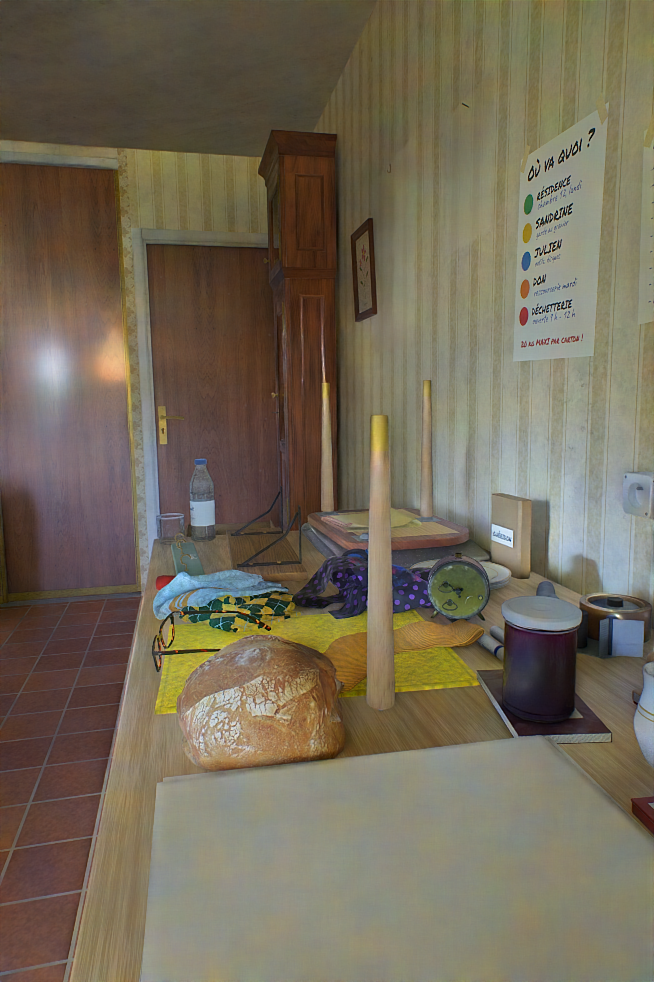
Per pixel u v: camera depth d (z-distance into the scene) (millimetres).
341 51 2678
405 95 2110
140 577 4005
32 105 3130
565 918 439
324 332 3003
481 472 1683
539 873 480
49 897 1573
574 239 1255
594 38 1182
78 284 3741
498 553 1420
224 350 3923
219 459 3995
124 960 449
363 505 2799
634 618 972
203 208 3775
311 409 3037
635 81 1084
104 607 3763
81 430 3838
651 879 474
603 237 1174
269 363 3987
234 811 555
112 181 3713
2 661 3004
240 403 3980
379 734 738
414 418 2146
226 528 2440
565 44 1267
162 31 2522
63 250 3704
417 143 2025
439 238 1887
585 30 1206
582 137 1222
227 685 679
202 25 2485
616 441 1160
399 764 622
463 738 727
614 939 423
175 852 507
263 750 646
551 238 1331
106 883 520
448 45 1780
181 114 3234
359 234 2588
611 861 492
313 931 431
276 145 2842
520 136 1436
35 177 3632
